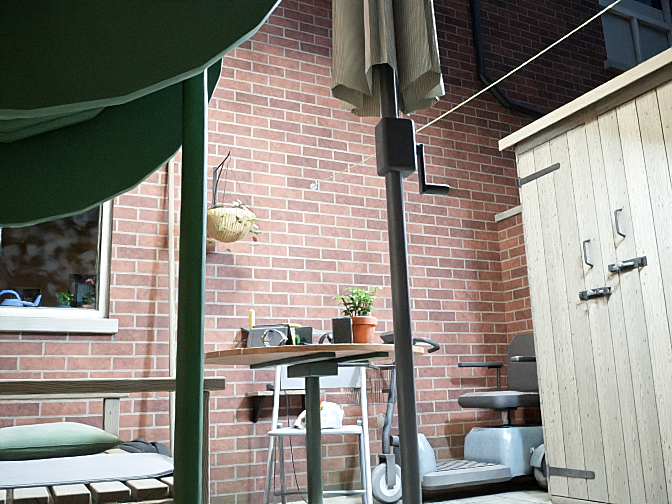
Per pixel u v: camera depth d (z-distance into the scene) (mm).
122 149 434
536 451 3627
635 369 2847
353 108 1428
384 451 3455
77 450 1755
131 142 437
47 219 405
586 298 3122
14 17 248
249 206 3885
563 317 3251
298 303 3896
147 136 443
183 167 410
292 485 3639
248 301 3755
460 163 4713
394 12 1387
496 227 4739
